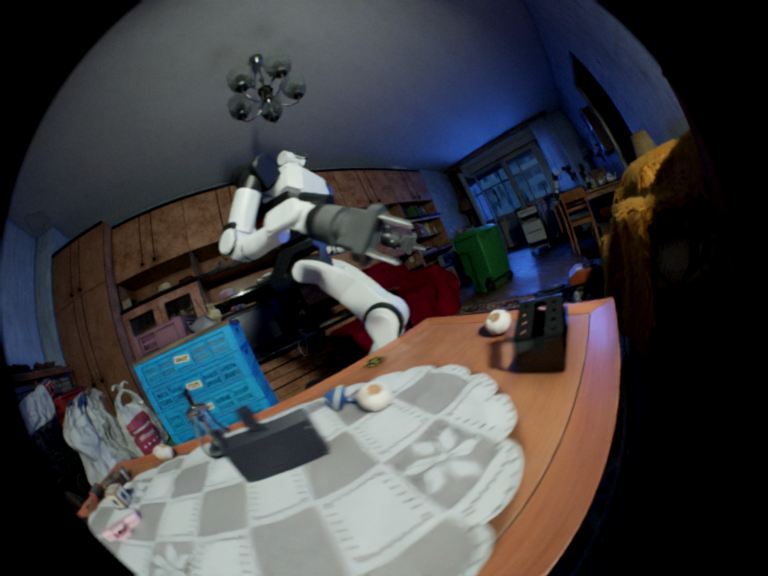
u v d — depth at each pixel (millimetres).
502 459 129
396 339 651
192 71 535
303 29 631
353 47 942
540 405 166
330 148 2439
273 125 1597
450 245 3471
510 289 2091
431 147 3264
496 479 112
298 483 185
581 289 980
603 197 1673
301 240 767
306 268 743
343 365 2051
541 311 273
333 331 1979
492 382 255
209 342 764
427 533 85
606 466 158
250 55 689
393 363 486
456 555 55
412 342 570
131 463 170
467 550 56
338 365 1832
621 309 322
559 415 135
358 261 389
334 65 1107
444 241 3539
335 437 274
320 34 726
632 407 223
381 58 1130
